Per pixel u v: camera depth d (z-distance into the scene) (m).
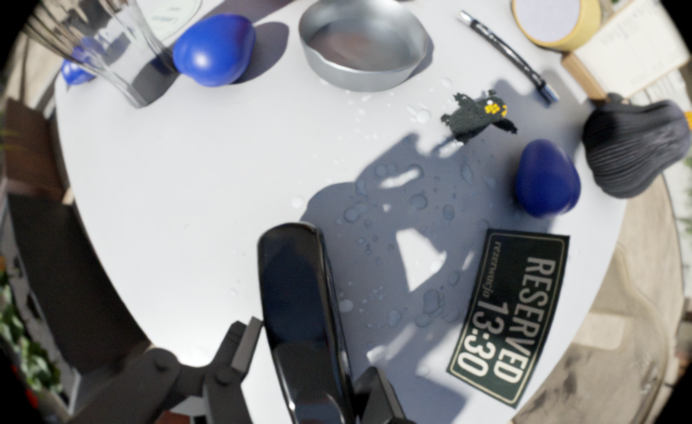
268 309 0.089
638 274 1.082
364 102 0.161
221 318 0.135
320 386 0.080
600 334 0.965
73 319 0.418
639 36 0.085
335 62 0.159
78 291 0.521
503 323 0.122
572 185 0.119
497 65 0.182
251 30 0.131
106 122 0.139
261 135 0.152
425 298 0.149
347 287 0.146
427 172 0.159
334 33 0.163
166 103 0.147
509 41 0.191
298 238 0.106
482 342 0.129
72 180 0.129
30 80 0.731
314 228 0.110
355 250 0.149
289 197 0.149
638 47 0.096
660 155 0.092
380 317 0.145
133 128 0.142
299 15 0.167
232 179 0.146
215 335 0.133
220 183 0.145
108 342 0.505
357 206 0.151
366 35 0.165
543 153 0.132
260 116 0.153
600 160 0.157
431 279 0.151
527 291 0.117
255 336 0.081
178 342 0.128
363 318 0.144
